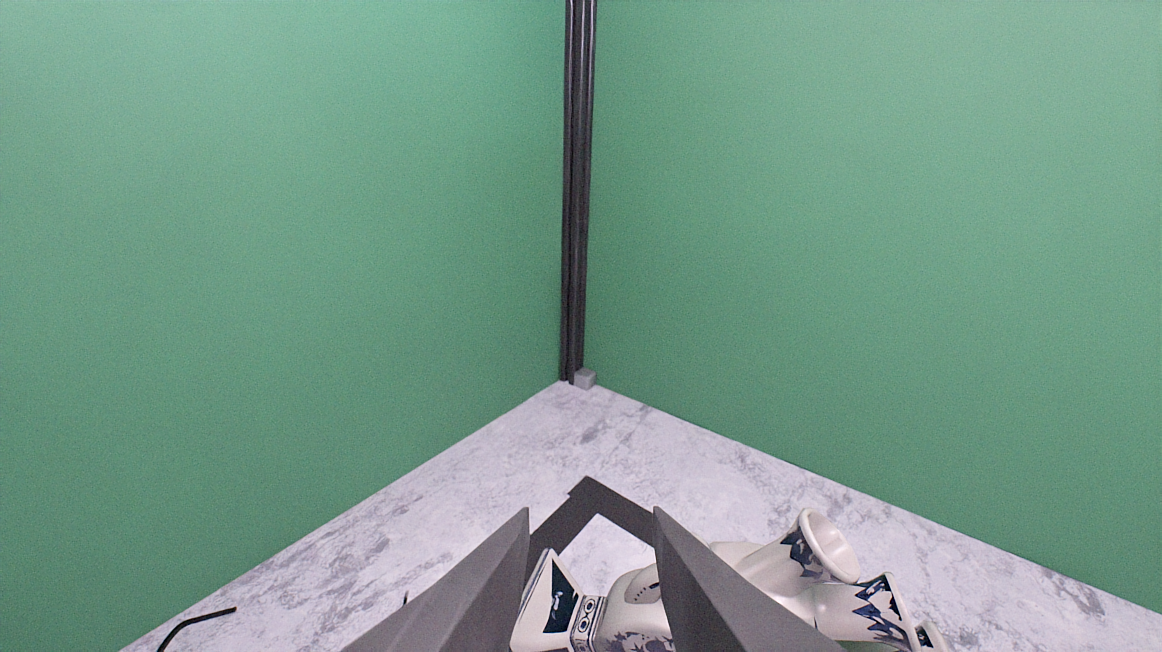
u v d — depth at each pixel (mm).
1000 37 330
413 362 457
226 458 334
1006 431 397
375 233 387
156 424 294
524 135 507
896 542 428
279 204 321
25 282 234
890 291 419
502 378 586
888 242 409
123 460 285
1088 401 359
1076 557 393
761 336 510
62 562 274
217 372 315
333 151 342
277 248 327
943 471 437
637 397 655
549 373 679
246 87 289
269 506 371
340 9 322
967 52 343
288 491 381
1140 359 335
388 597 354
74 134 235
